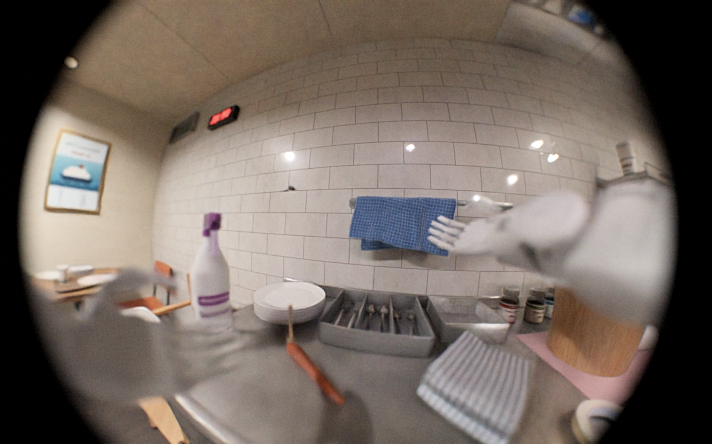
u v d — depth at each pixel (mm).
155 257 1112
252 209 772
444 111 562
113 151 705
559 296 221
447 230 337
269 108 787
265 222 747
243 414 143
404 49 608
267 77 818
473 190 531
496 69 490
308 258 683
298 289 578
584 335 135
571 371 128
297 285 603
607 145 312
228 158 846
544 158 446
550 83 406
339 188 661
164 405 321
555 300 236
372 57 648
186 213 949
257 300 423
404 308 528
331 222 663
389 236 519
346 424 153
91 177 558
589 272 58
